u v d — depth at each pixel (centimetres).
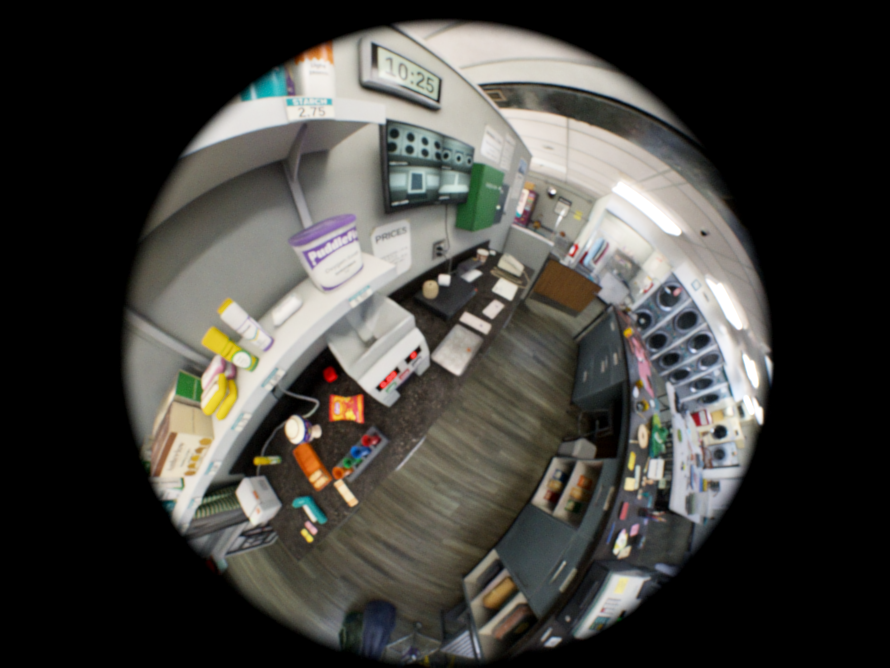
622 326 101.0
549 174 193.2
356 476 36.1
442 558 54.3
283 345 20.8
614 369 92.2
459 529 74.9
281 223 16.9
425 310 80.7
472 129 27.1
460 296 80.8
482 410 140.8
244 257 13.1
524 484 99.8
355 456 34.6
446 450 118.7
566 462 94.9
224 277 10.3
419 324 75.6
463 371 61.7
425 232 64.2
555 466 98.9
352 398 49.6
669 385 72.5
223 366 11.3
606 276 248.1
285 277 26.6
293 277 28.9
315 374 53.6
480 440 125.2
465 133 28.1
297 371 45.2
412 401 56.5
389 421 51.4
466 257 112.5
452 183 42.1
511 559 37.5
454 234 83.2
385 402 47.7
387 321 46.7
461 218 71.2
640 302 174.6
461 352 69.0
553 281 175.7
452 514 84.2
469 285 86.8
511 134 37.4
